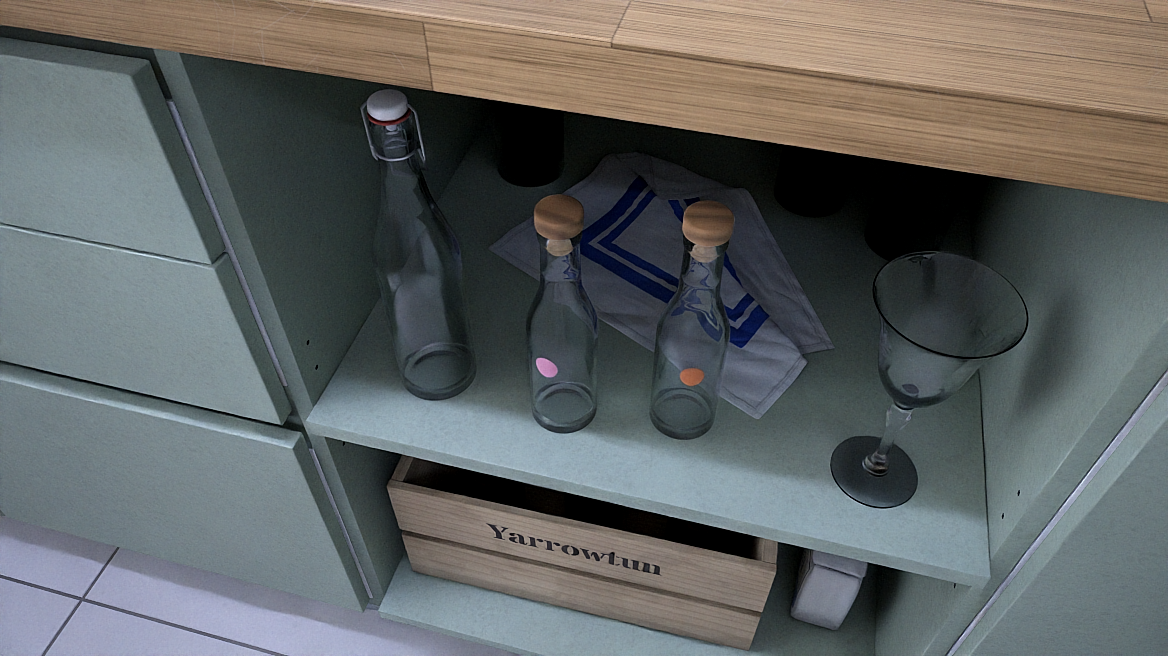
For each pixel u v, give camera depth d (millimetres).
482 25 391
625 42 379
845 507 684
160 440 829
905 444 725
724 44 378
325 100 673
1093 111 346
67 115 534
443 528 927
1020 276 717
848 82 365
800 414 746
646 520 1076
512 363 785
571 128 1035
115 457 885
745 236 901
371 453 899
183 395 753
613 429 735
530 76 403
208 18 428
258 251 622
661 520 1076
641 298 839
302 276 691
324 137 682
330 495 867
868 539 665
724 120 393
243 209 595
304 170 663
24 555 1205
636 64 384
